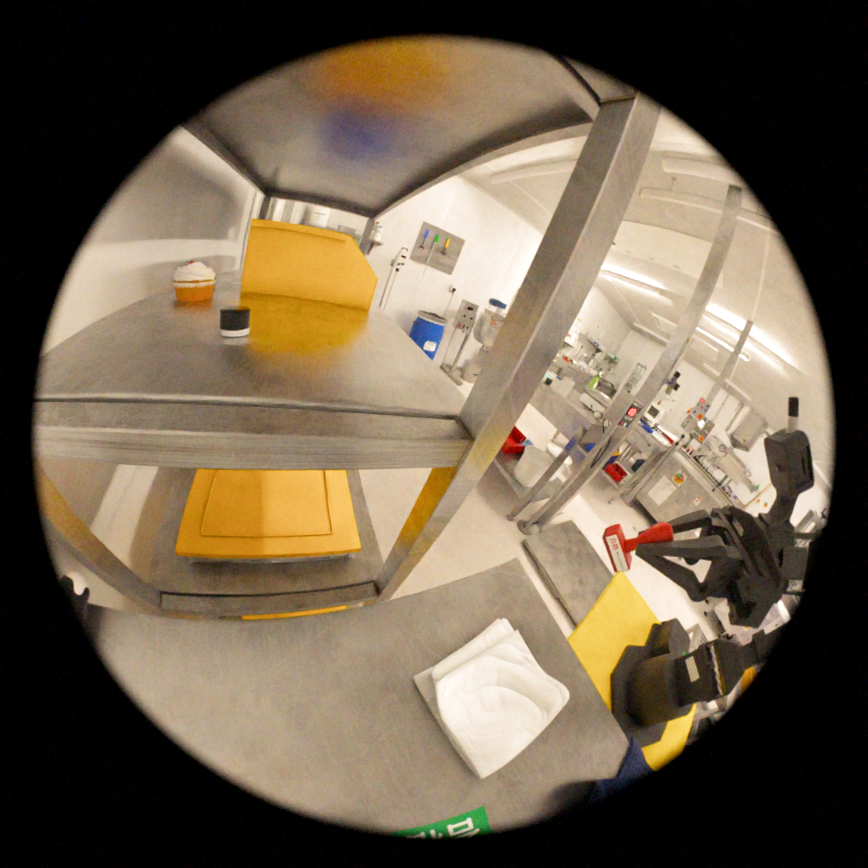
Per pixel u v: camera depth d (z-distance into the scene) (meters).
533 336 0.124
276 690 0.093
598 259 0.101
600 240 0.092
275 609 0.267
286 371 0.147
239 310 0.154
